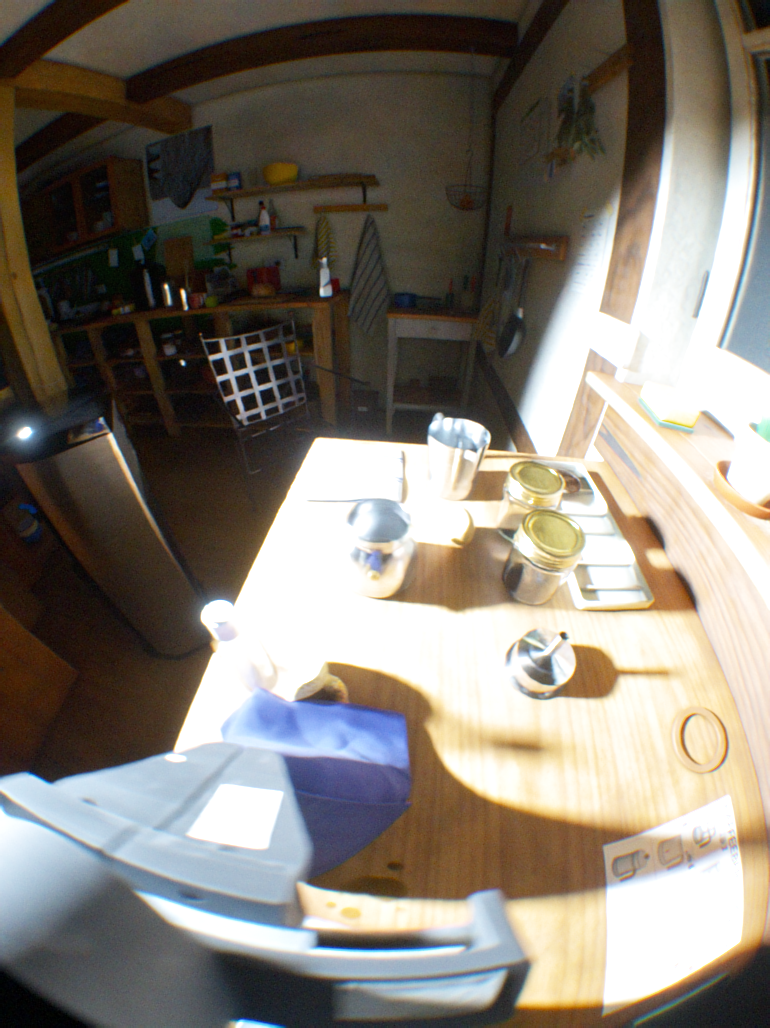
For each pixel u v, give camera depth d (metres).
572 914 0.112
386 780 0.175
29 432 0.529
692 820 0.144
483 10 0.651
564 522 0.343
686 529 0.374
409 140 1.579
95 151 1.573
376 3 0.669
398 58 1.147
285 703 0.249
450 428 0.535
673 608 0.337
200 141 1.614
